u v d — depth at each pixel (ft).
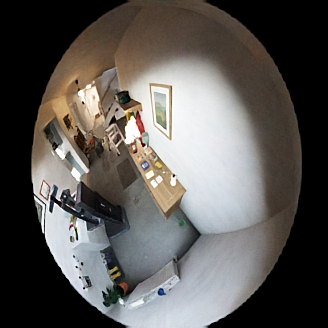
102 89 9.867
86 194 1.995
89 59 1.747
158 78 1.817
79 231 1.870
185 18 0.398
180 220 4.568
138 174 6.888
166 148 3.332
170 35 0.811
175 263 3.124
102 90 9.975
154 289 1.413
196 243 3.755
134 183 6.433
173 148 2.889
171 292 1.307
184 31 0.616
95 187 6.080
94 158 8.162
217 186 1.833
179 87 1.501
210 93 1.063
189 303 0.626
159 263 3.460
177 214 5.150
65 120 3.525
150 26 0.811
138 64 2.090
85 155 7.215
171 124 2.339
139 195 5.900
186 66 1.093
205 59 0.773
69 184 3.159
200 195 2.670
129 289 2.194
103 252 3.296
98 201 2.585
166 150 3.410
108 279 2.052
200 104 1.334
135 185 6.339
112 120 13.577
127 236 4.274
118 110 12.428
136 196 5.852
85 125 9.028
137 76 2.557
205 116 1.375
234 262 0.827
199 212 3.246
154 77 1.907
